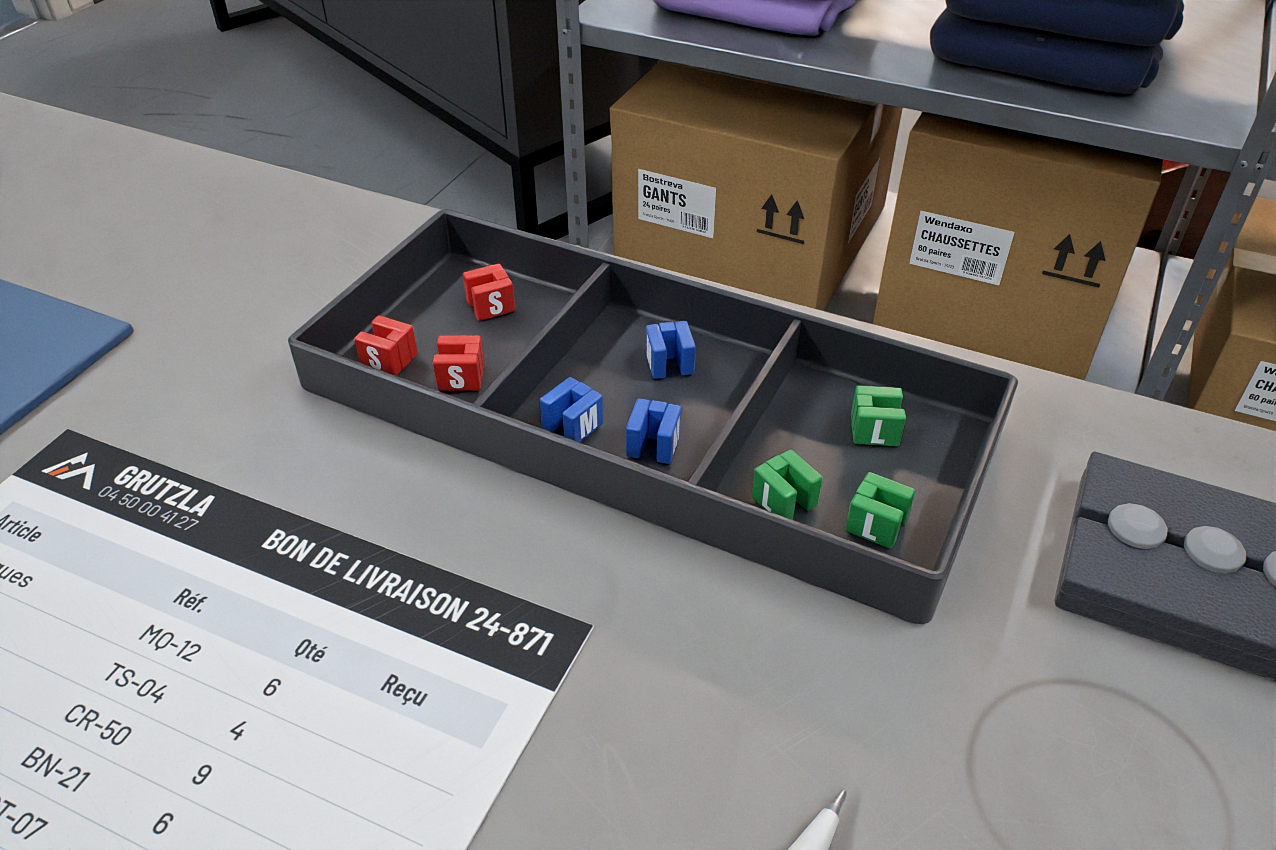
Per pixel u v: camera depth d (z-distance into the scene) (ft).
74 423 1.250
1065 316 4.891
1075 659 1.002
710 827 0.884
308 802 0.898
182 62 8.750
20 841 0.875
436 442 1.222
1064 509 1.141
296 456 1.207
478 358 1.254
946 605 1.049
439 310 1.390
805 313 1.268
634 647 1.015
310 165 7.507
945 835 0.878
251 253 1.506
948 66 4.454
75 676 0.991
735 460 1.184
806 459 1.185
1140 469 1.120
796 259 5.251
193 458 1.206
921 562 1.076
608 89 6.402
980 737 0.943
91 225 1.562
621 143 5.286
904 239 5.003
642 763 0.927
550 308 1.392
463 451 1.211
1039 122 4.196
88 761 0.927
